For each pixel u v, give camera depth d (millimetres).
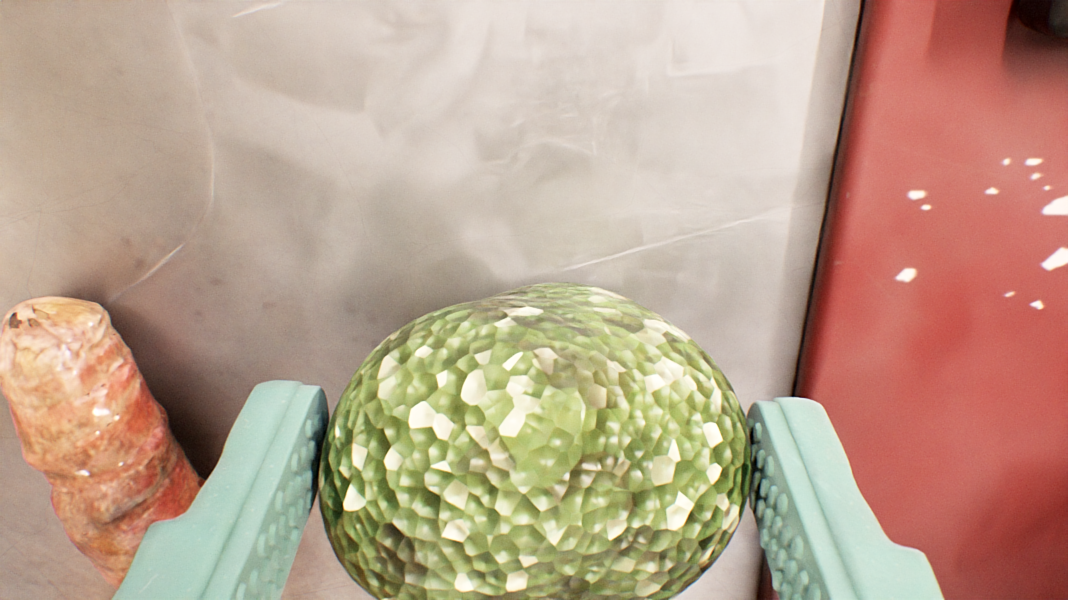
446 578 124
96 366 153
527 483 119
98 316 156
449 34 140
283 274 162
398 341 135
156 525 112
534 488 119
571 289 150
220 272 162
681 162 149
